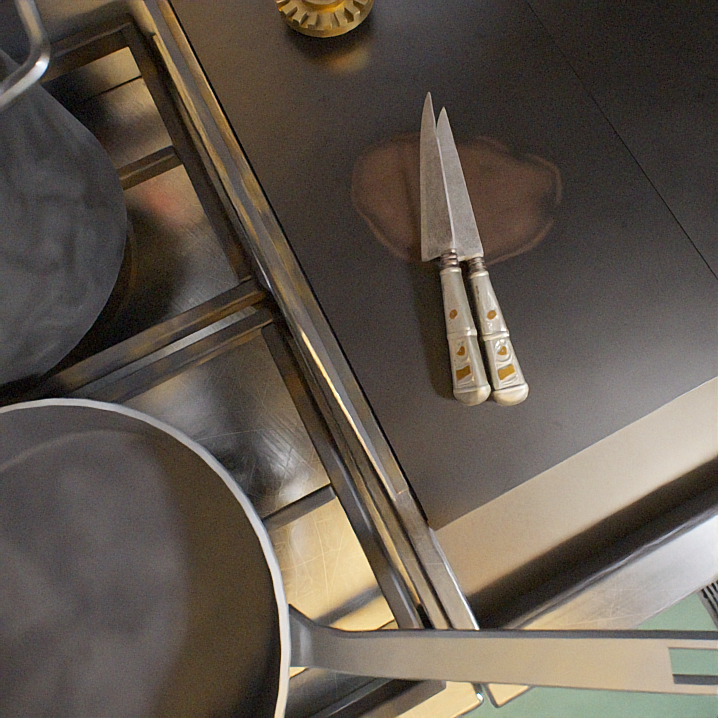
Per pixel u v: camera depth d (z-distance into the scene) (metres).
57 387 0.316
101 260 0.308
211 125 0.334
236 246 0.335
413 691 0.277
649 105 0.371
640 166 0.361
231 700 0.276
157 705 0.275
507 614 0.311
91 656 0.281
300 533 0.356
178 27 0.393
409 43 0.385
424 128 0.350
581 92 0.374
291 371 0.316
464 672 0.218
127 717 0.274
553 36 0.385
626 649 0.208
